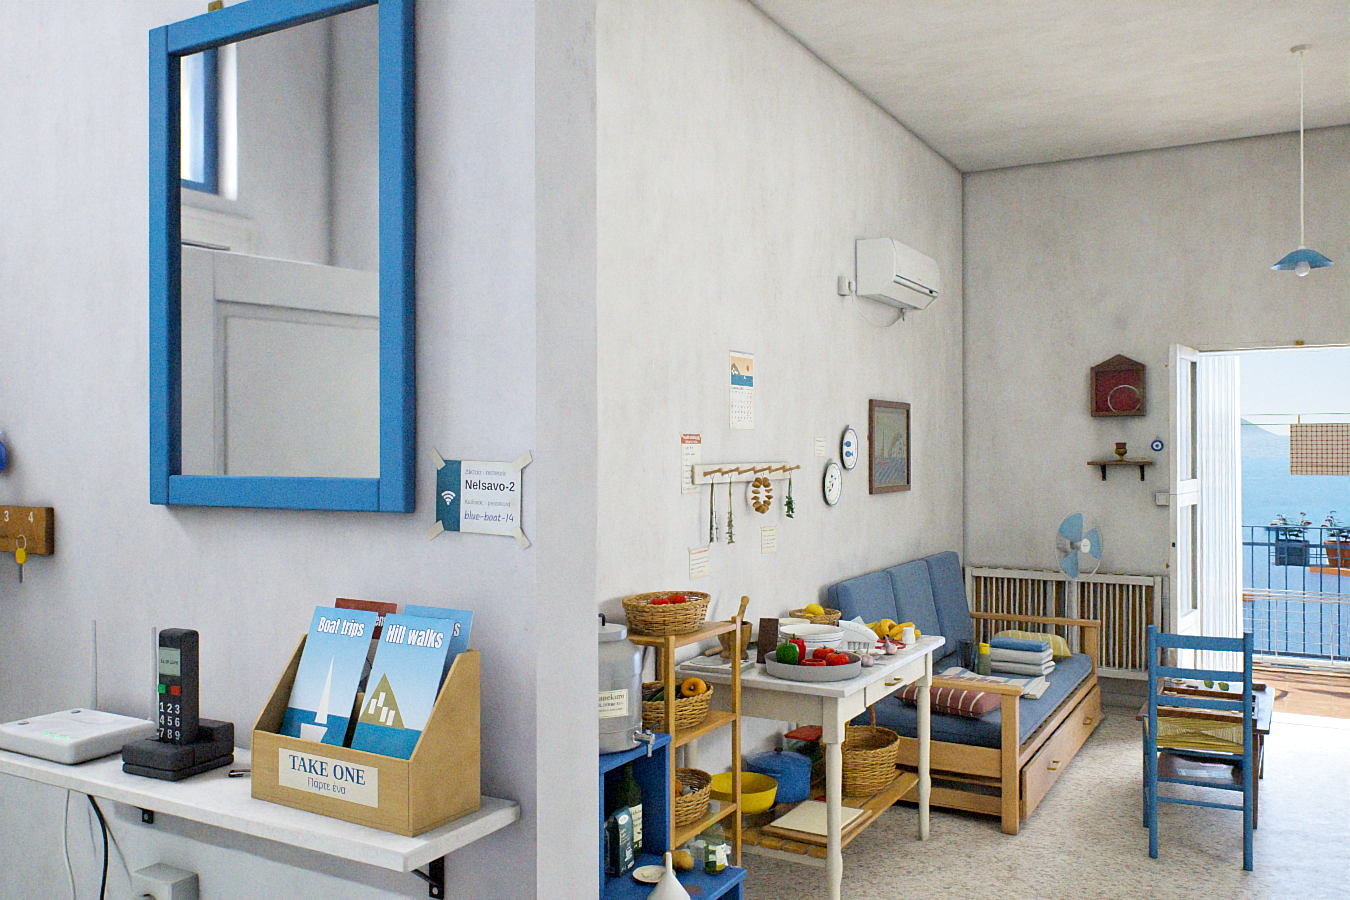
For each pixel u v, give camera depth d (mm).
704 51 4038
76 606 1599
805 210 4854
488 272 1224
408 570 1282
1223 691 5118
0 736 1409
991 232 7008
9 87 1684
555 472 1223
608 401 3472
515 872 1205
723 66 4170
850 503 5323
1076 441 6754
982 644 5503
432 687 1145
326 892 1348
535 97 1193
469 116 1237
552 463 1218
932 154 6525
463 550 1241
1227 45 4853
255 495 1380
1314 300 6131
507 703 1211
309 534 1363
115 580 1554
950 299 6848
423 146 1271
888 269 5311
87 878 1586
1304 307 6155
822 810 3890
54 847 1626
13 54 1678
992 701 4672
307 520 1365
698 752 3979
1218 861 4136
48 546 1618
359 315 1307
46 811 1636
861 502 5456
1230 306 6337
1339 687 7125
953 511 6890
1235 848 4270
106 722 1432
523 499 1200
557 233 1227
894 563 5893
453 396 1249
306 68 1351
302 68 1355
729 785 4019
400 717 1152
